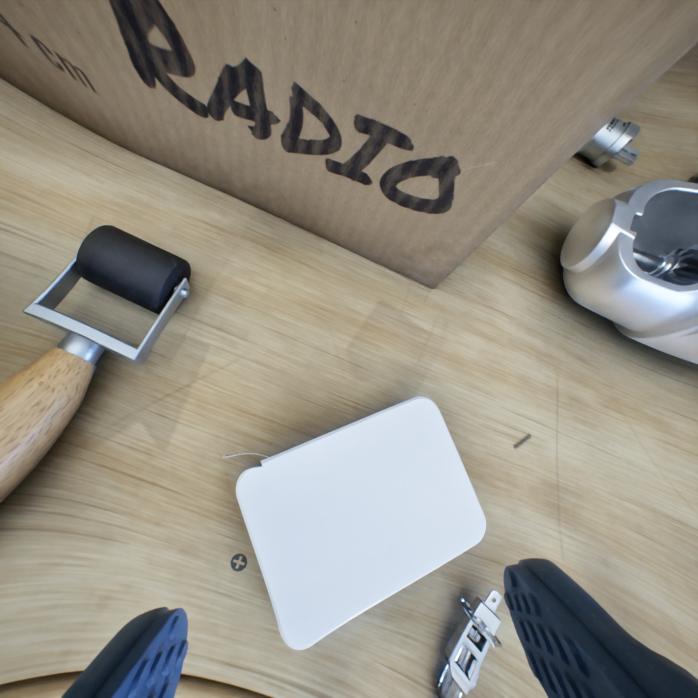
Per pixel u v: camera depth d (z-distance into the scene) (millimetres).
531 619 73
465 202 172
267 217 233
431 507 175
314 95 149
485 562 200
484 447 220
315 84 145
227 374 198
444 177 164
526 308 260
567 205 305
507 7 108
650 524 231
